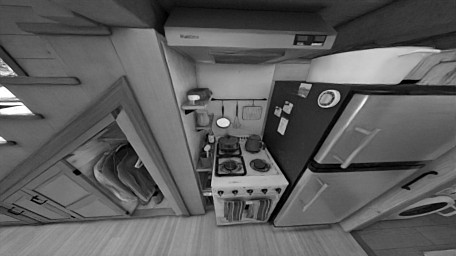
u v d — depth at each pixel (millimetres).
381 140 488
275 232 1162
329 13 524
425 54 379
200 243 1080
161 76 480
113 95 497
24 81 443
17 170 726
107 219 1254
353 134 462
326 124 517
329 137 504
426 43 675
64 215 1144
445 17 339
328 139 509
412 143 510
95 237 1113
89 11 299
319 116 553
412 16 397
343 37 623
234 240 1102
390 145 510
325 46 459
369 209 961
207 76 1004
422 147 530
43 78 442
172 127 625
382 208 882
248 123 1308
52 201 987
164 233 1146
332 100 465
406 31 412
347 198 807
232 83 1049
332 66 503
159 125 613
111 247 1049
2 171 744
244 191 823
